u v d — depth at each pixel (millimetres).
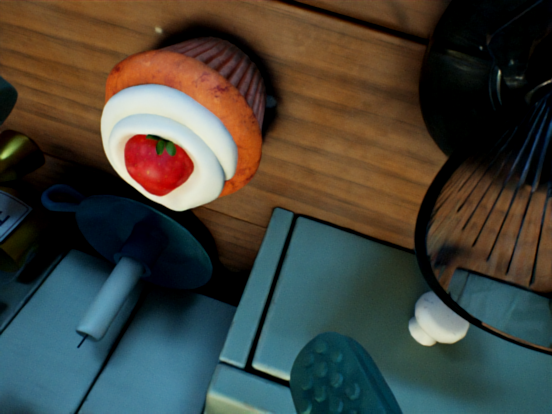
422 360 189
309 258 219
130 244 286
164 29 175
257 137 149
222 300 373
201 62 135
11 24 199
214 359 334
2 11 195
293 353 181
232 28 166
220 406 174
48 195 273
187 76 131
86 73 209
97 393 301
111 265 377
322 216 239
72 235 365
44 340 321
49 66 213
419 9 139
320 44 160
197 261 315
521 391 187
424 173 192
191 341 341
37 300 342
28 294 345
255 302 197
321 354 77
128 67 138
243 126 141
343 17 153
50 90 227
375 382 67
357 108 177
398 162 192
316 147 200
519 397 185
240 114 140
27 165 269
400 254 232
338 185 216
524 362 198
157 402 304
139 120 132
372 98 171
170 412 301
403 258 231
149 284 374
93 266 373
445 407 176
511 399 183
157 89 131
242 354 178
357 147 193
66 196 314
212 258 318
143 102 131
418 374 184
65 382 303
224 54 158
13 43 208
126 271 275
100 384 306
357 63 161
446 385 183
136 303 357
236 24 164
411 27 145
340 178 211
